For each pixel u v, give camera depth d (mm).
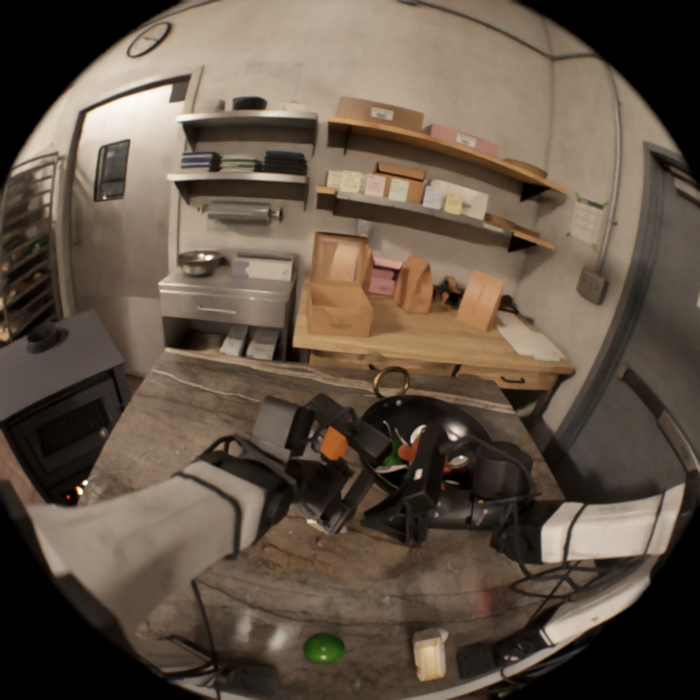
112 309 1750
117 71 845
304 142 1356
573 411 1213
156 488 157
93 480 450
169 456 577
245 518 197
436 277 1761
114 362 692
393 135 1199
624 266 938
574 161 1164
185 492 167
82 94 823
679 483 521
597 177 1018
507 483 314
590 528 205
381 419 721
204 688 159
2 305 924
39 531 52
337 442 384
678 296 684
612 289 1024
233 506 183
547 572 235
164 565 107
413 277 1343
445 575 446
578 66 769
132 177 1356
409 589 420
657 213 715
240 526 186
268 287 1396
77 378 597
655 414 765
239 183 1430
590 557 195
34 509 61
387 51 1094
